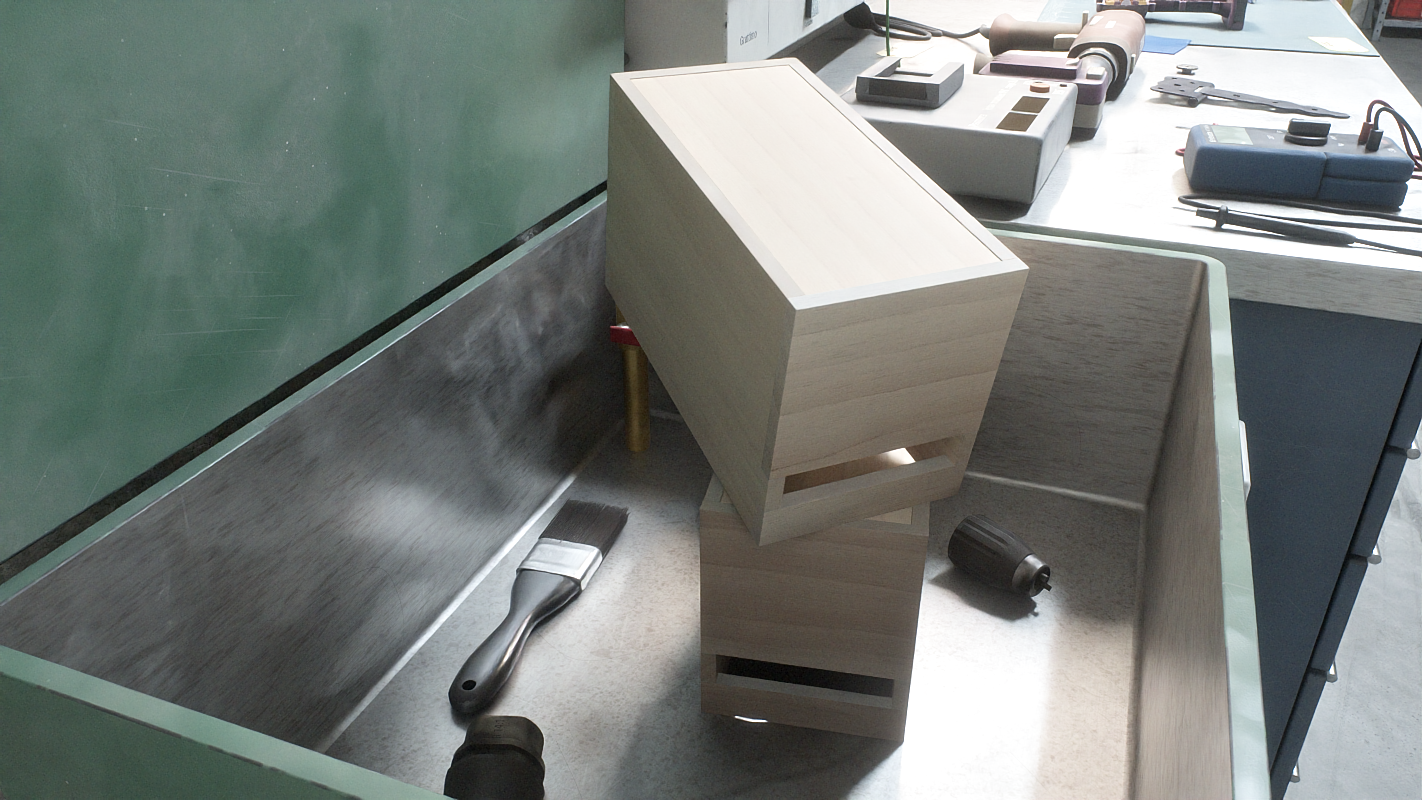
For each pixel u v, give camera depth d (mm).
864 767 630
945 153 871
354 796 347
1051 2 1799
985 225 856
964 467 595
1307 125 899
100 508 545
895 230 531
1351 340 819
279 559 581
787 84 656
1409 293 767
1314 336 827
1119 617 748
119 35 425
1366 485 864
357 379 617
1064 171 966
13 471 426
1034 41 1376
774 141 595
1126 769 629
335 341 598
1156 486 832
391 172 610
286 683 605
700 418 612
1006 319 530
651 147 602
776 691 649
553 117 772
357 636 660
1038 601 763
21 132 396
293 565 593
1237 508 491
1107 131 1087
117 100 431
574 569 767
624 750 641
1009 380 857
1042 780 622
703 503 601
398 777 623
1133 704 673
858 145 600
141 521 489
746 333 526
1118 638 729
